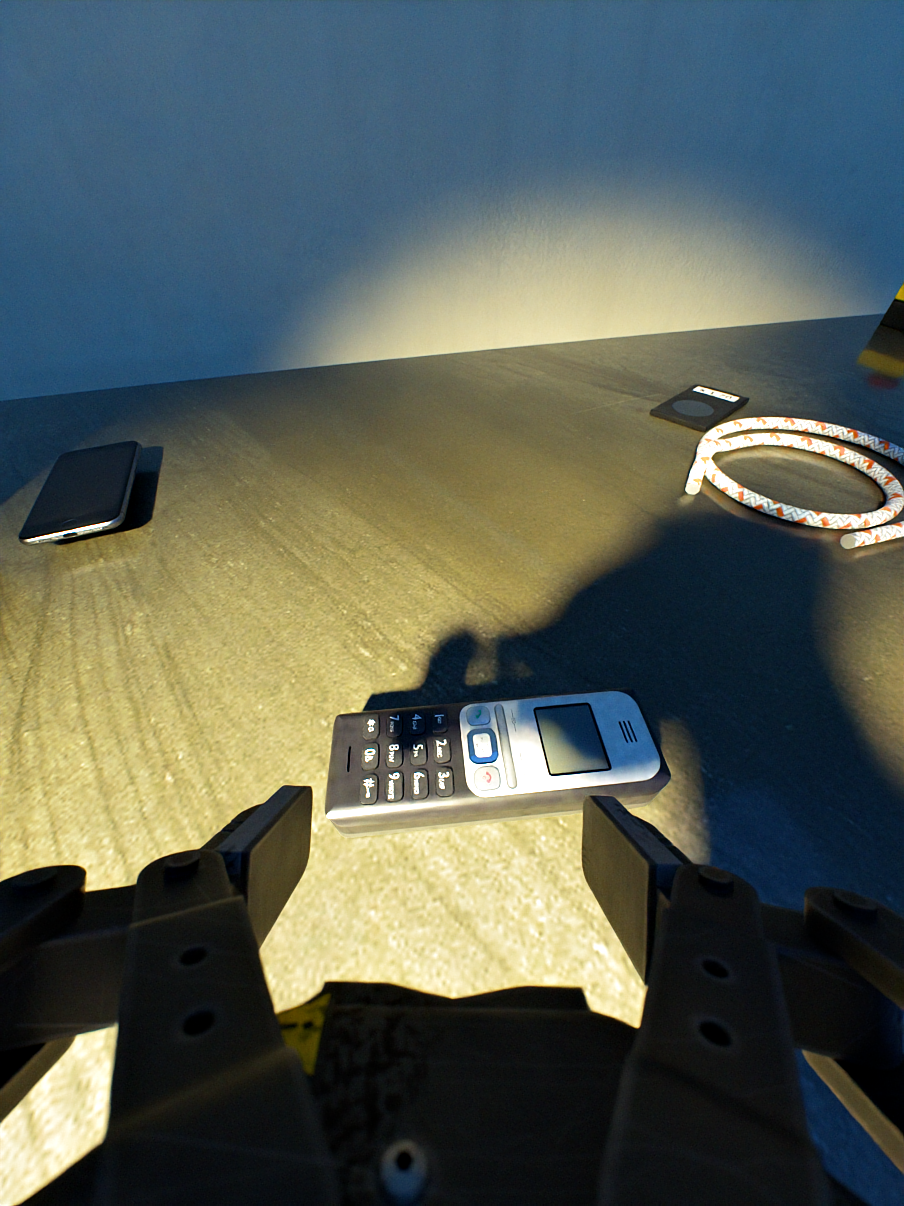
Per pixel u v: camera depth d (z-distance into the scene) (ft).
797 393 1.560
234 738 0.690
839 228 2.266
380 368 1.813
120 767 0.661
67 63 1.401
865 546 0.977
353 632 0.835
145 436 1.430
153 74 1.456
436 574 0.942
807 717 0.694
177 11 1.377
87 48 1.389
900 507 1.027
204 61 1.461
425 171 1.780
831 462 1.229
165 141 1.569
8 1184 0.389
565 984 0.480
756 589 0.891
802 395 1.548
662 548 0.985
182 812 0.614
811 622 0.828
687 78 1.743
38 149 1.516
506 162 1.813
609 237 2.083
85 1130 0.412
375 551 0.999
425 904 0.534
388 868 0.562
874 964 0.184
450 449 1.322
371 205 1.819
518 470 1.230
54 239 1.684
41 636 0.844
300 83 1.542
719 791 0.619
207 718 0.715
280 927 0.521
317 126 1.626
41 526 0.989
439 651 0.800
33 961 0.190
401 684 0.753
